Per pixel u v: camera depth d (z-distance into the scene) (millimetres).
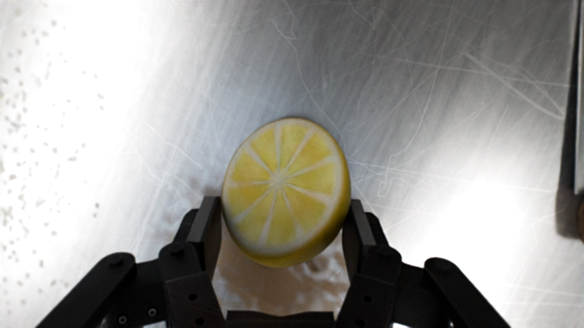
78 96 190
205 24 187
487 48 189
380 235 156
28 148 192
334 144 163
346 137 192
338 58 189
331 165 159
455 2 187
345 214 158
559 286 199
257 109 191
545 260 198
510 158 193
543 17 188
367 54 189
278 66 189
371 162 193
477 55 189
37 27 187
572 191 195
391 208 196
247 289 199
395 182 194
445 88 190
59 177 194
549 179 194
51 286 199
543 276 199
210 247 152
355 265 147
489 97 191
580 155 186
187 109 191
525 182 195
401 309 132
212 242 157
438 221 196
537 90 191
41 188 194
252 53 189
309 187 158
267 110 191
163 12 187
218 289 199
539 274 199
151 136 192
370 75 190
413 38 188
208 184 194
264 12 187
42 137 192
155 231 196
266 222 158
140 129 192
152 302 128
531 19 188
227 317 109
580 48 186
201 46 188
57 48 188
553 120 192
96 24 187
